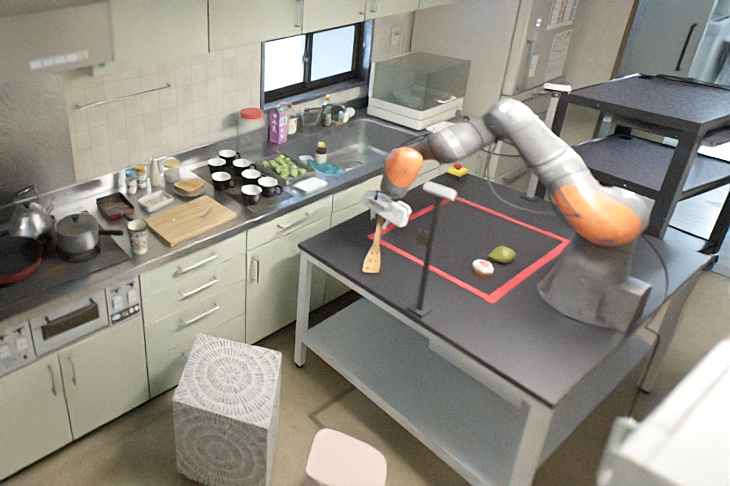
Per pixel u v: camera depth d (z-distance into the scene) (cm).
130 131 250.9
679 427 91.7
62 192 240.4
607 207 158.3
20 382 184.6
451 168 265.3
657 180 260.7
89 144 241.5
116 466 206.6
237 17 217.1
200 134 273.8
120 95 242.0
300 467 201.3
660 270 191.7
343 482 167.9
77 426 205.7
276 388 187.7
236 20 217.3
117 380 209.3
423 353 221.2
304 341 236.6
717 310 264.9
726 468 84.8
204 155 278.0
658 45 392.2
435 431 188.0
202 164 273.7
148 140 257.9
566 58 314.2
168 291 208.6
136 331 206.3
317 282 260.9
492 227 223.1
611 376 205.8
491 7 292.2
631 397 221.9
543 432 149.8
